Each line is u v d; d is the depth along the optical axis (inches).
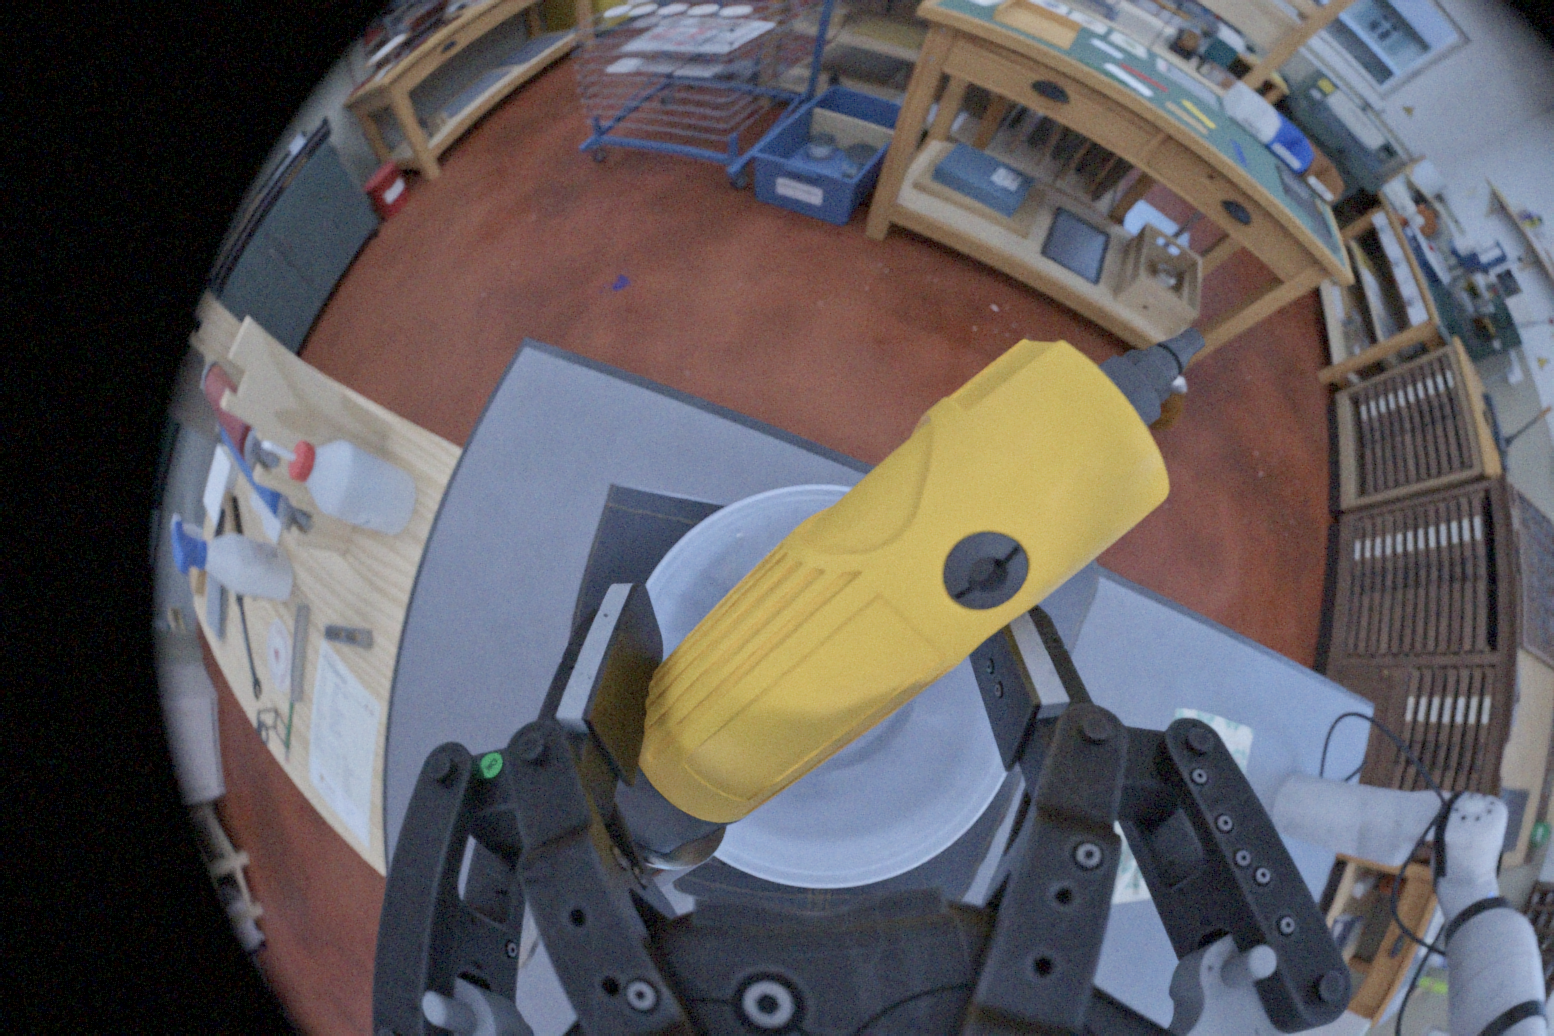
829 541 3.10
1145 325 59.48
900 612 2.92
